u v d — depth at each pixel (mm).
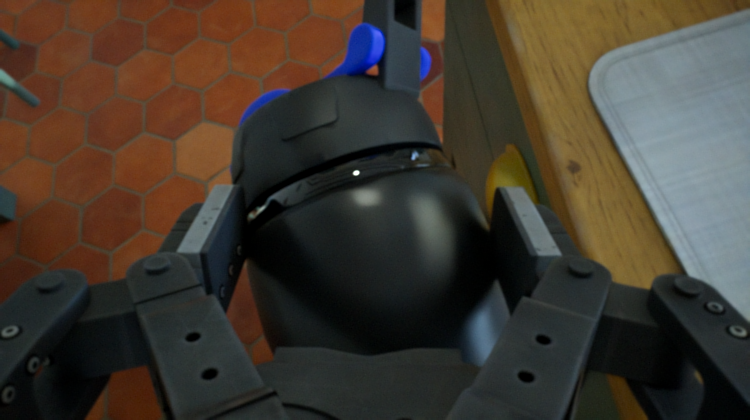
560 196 288
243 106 1448
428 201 141
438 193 144
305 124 146
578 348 84
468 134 604
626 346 108
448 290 135
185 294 103
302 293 137
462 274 138
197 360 81
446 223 141
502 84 411
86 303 107
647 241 264
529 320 89
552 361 81
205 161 1395
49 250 1347
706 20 308
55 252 1343
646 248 263
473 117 555
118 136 1457
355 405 81
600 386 318
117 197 1384
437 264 136
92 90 1528
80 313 105
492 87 445
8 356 89
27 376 90
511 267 133
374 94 153
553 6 324
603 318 107
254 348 1195
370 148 146
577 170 282
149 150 1428
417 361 91
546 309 92
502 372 79
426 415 80
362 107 149
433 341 132
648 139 280
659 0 317
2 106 1543
